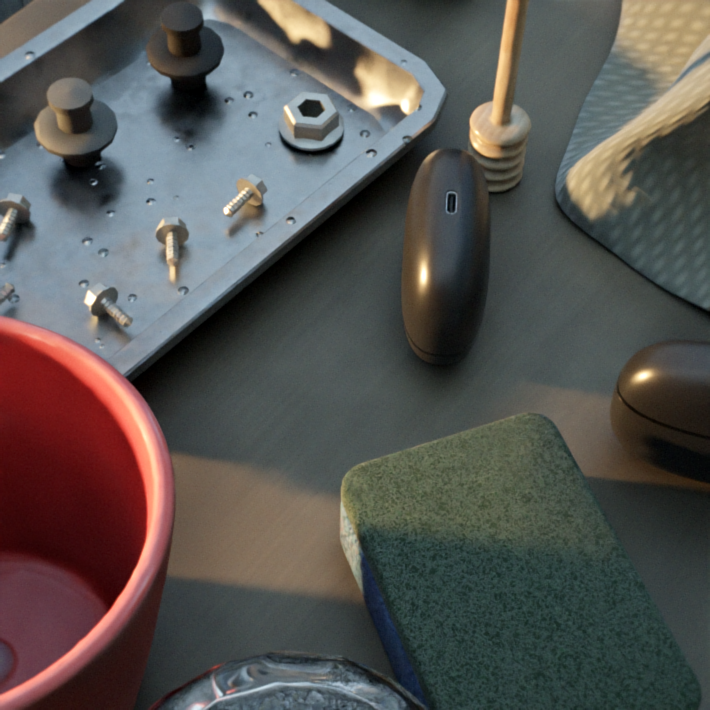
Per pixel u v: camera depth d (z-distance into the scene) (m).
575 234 0.486
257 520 0.417
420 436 0.436
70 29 0.509
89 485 0.365
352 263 0.476
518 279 0.474
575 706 0.352
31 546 0.397
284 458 0.430
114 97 0.517
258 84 0.523
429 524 0.381
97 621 0.389
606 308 0.467
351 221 0.488
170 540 0.308
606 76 0.530
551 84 0.529
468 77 0.531
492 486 0.388
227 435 0.434
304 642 0.395
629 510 0.422
